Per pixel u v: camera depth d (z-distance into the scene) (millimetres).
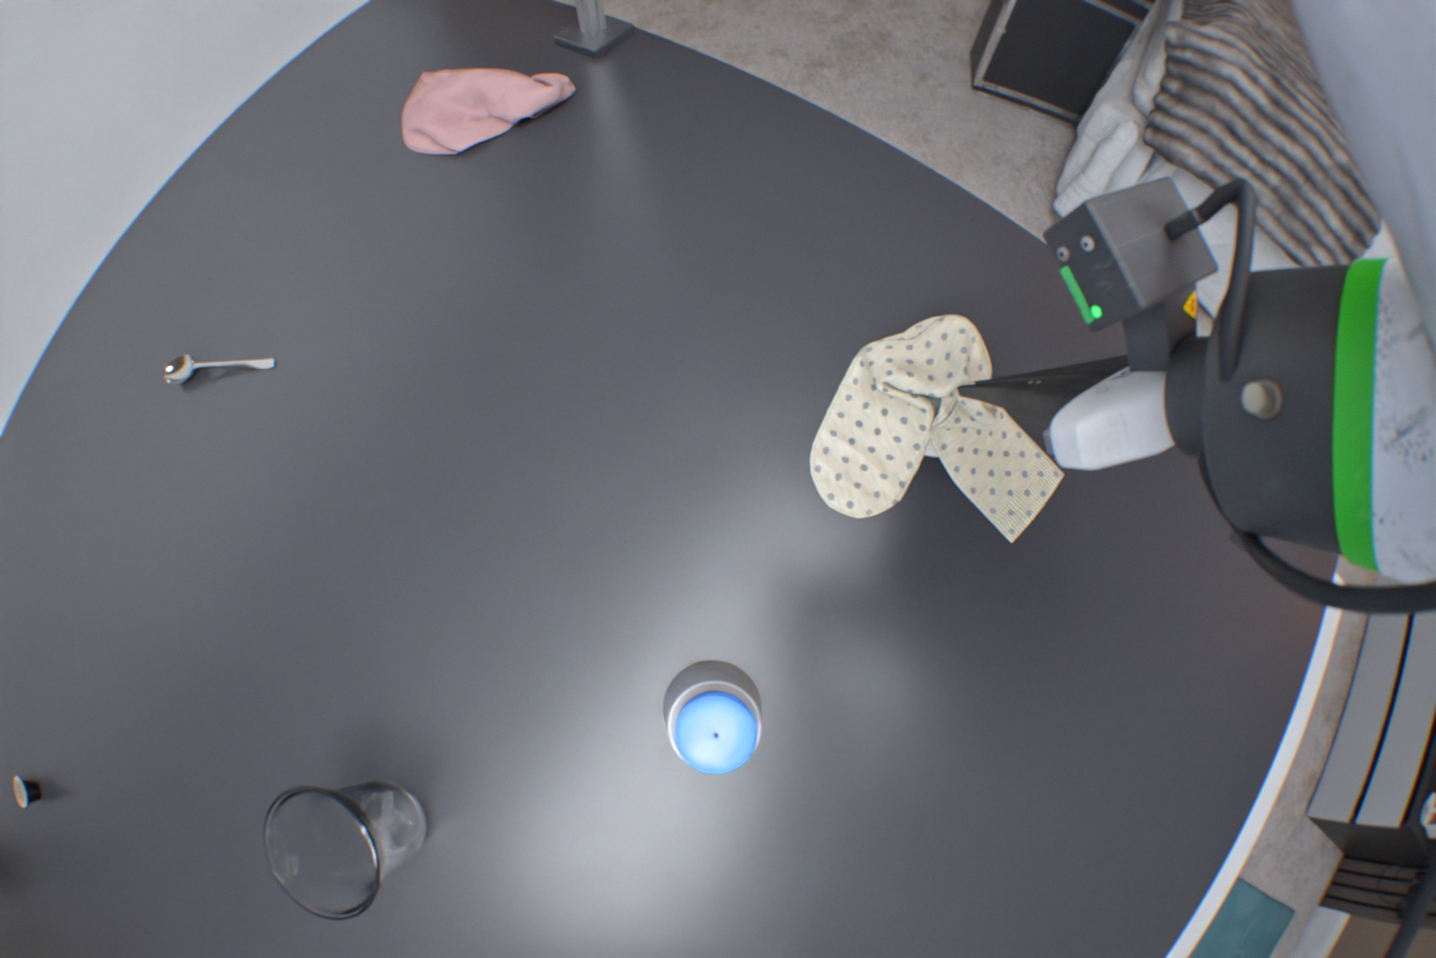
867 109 1486
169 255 466
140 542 393
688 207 456
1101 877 332
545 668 374
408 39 529
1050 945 321
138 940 302
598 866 344
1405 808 609
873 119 1476
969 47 1581
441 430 413
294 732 361
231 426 416
